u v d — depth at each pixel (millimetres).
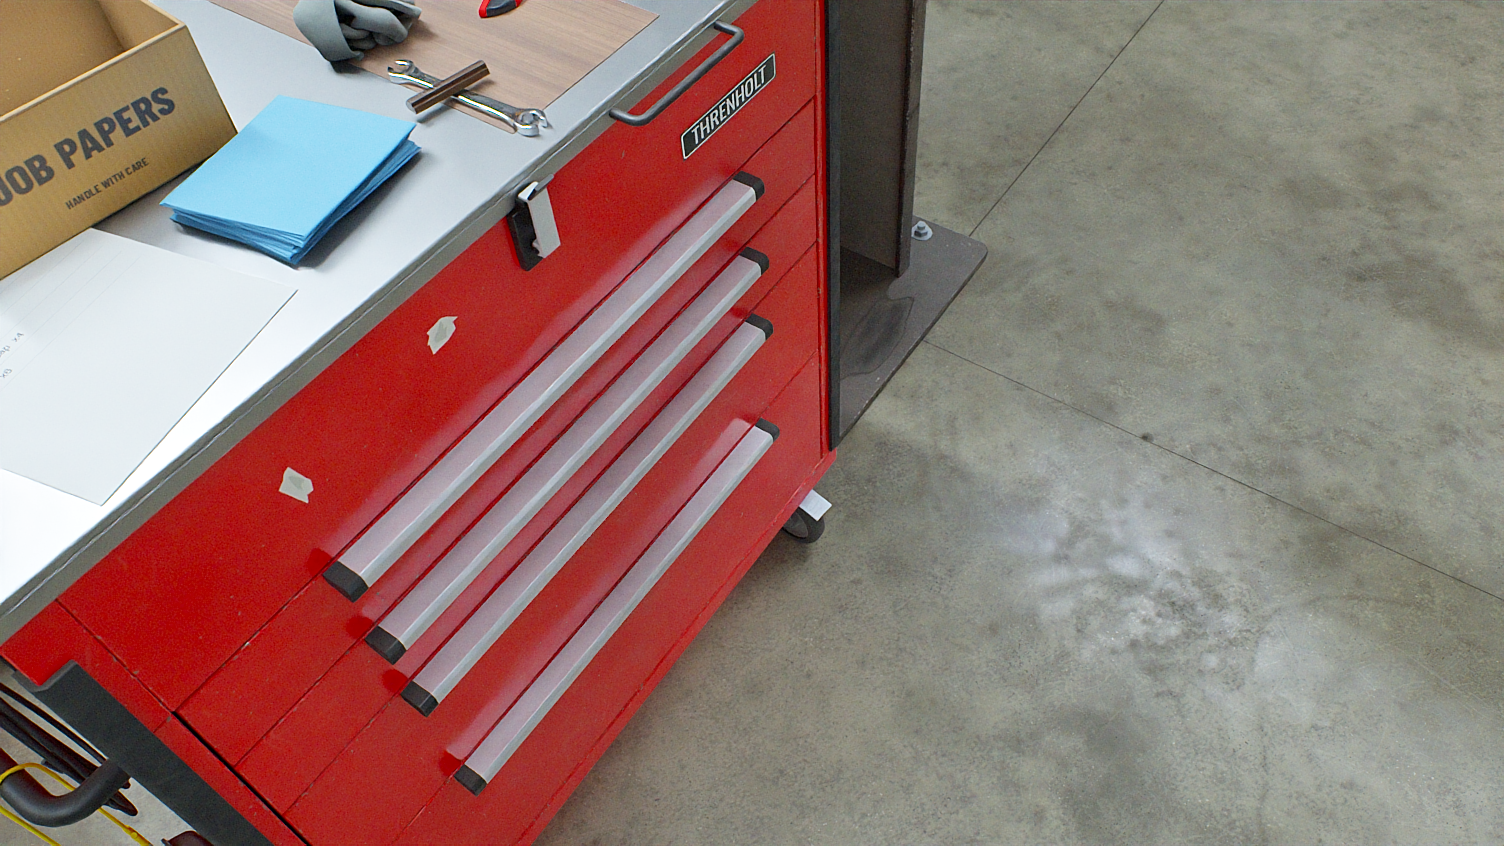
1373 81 2858
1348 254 2493
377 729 1179
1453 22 2995
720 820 1795
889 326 2395
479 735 1362
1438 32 2971
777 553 2090
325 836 1182
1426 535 2054
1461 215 2552
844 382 2306
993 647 1956
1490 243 2495
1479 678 1884
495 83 1067
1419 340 2334
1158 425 2231
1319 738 1834
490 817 1477
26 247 932
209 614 913
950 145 2777
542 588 1276
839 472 2195
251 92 1077
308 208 928
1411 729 1836
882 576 2051
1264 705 1872
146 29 1006
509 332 1083
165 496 817
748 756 1857
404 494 1056
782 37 1270
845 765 1840
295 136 986
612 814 1808
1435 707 1857
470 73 1049
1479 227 2526
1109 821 1768
